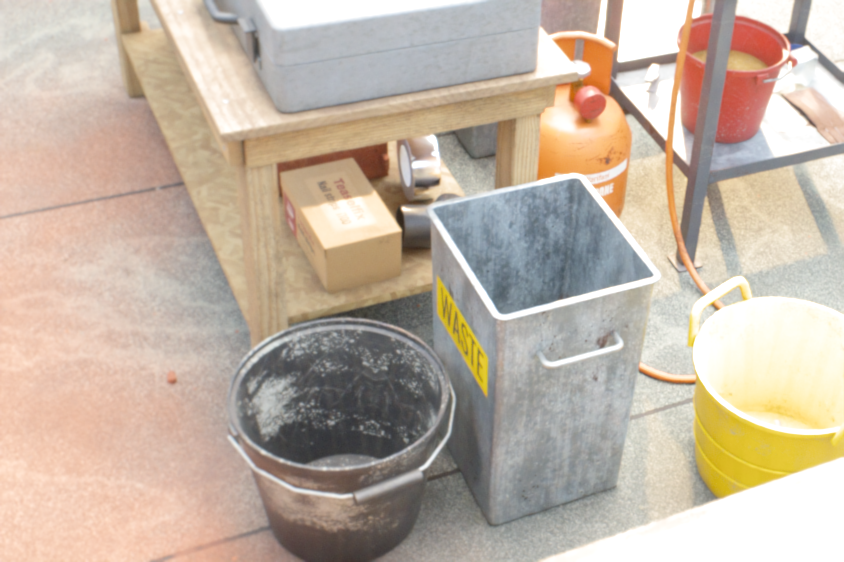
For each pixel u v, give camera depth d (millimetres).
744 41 2836
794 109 2920
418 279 2418
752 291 2757
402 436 2243
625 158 2706
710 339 2325
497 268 2233
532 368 2019
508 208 2170
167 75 2814
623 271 2125
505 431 2079
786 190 3044
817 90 2979
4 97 2961
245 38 2039
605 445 2223
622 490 2312
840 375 2392
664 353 2584
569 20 2878
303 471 1925
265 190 2044
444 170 2676
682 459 2384
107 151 2857
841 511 1095
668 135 2625
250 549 2129
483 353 2021
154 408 2326
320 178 2444
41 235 2633
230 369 2418
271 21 1881
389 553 2154
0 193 2711
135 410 2318
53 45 3140
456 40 2018
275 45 1889
